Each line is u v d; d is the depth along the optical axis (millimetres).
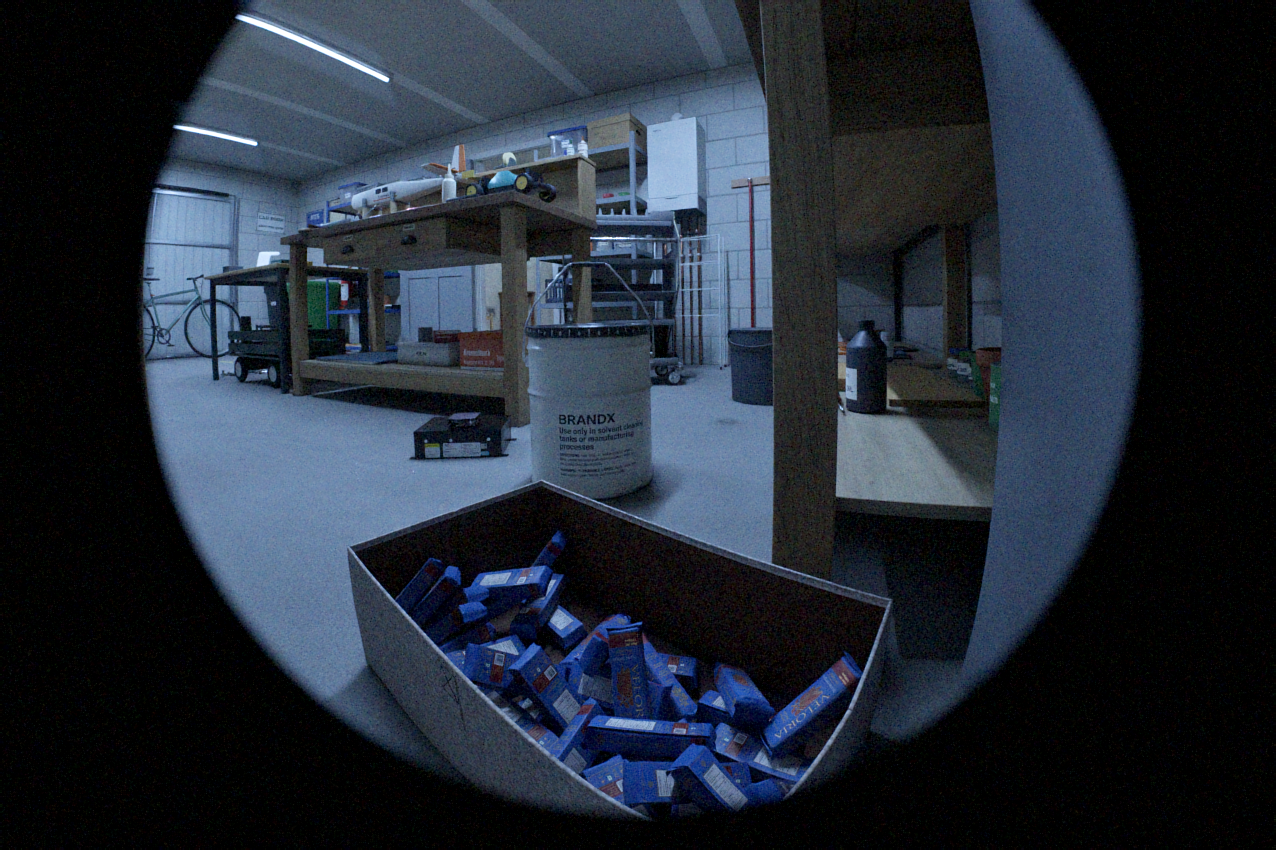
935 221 1365
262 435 1472
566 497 658
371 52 2923
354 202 2331
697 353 3534
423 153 4690
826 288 472
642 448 1071
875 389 943
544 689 383
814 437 479
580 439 996
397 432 1584
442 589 505
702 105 3471
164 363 3701
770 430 1557
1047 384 270
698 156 3253
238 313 4998
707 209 3477
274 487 1009
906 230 2125
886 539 770
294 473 1118
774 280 493
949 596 580
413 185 2145
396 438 1504
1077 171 218
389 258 2044
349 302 4937
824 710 335
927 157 769
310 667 442
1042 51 232
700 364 3454
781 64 483
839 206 1180
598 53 3173
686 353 3570
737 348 2022
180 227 4307
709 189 3467
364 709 394
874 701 355
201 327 4591
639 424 1061
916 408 978
